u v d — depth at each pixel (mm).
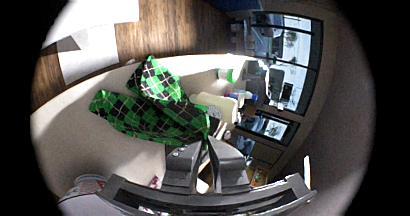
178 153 74
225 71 364
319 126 1410
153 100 116
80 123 90
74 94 75
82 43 264
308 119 1787
